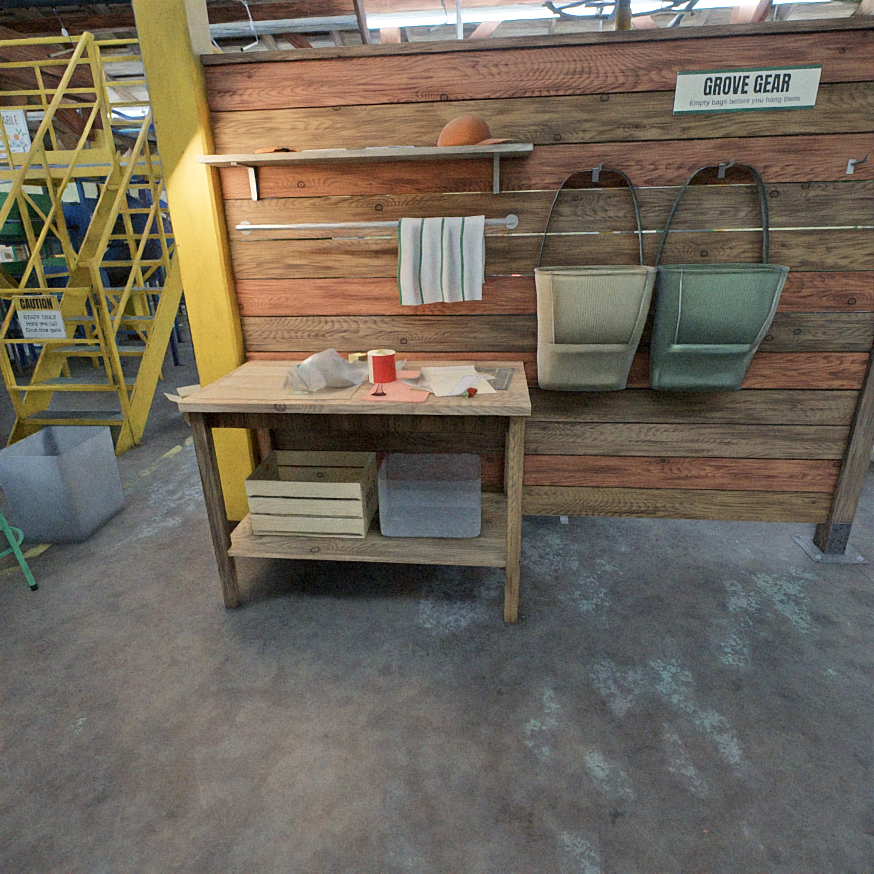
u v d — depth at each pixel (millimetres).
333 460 2382
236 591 2185
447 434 2457
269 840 1365
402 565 2447
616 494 2477
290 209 2188
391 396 1859
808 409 2259
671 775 1500
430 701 1749
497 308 2242
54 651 1996
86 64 6395
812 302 2115
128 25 6237
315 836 1371
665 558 2451
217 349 2346
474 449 2470
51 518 2630
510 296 2220
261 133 2101
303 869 1302
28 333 3595
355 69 1995
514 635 2019
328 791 1479
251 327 2375
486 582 2318
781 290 1933
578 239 2120
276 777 1520
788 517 2433
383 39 6017
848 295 2094
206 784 1506
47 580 2402
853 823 1371
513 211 2109
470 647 1967
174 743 1628
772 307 1923
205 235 2183
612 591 2243
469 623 2084
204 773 1536
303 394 1909
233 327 2316
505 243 2152
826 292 2098
